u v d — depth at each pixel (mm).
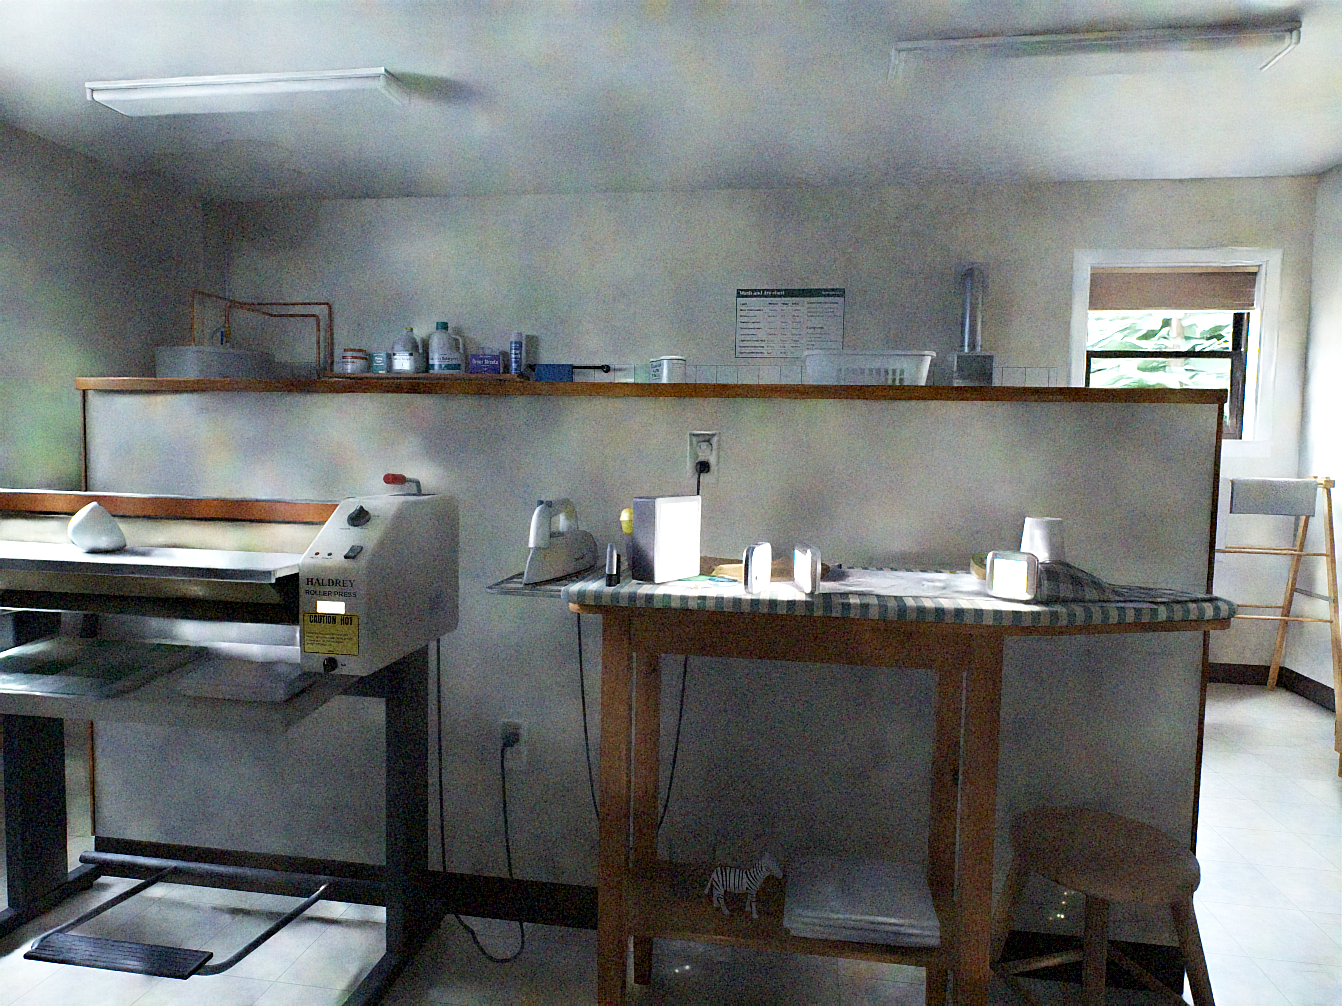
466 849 1915
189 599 1696
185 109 3197
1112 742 1688
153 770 2026
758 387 1740
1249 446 3946
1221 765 2957
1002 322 4091
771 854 1808
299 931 1846
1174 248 3942
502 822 1897
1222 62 2637
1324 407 3745
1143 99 3068
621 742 1356
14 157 3580
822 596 1299
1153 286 4012
